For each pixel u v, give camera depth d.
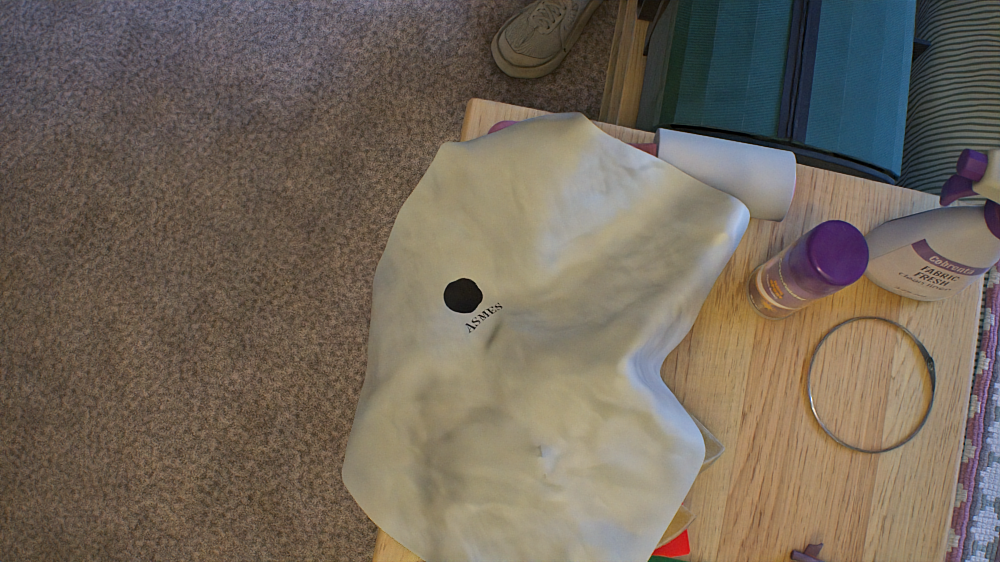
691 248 0.703
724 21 0.945
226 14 1.674
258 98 1.652
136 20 1.673
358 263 1.612
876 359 0.769
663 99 0.954
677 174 0.738
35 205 1.624
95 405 1.576
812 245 0.630
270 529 1.549
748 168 0.738
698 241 0.703
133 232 1.618
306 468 1.564
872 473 0.756
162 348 1.590
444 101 1.652
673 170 0.737
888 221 0.752
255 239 1.617
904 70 0.953
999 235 0.606
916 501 0.753
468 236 0.770
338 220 1.622
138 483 1.558
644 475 0.698
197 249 1.614
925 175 1.113
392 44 1.667
